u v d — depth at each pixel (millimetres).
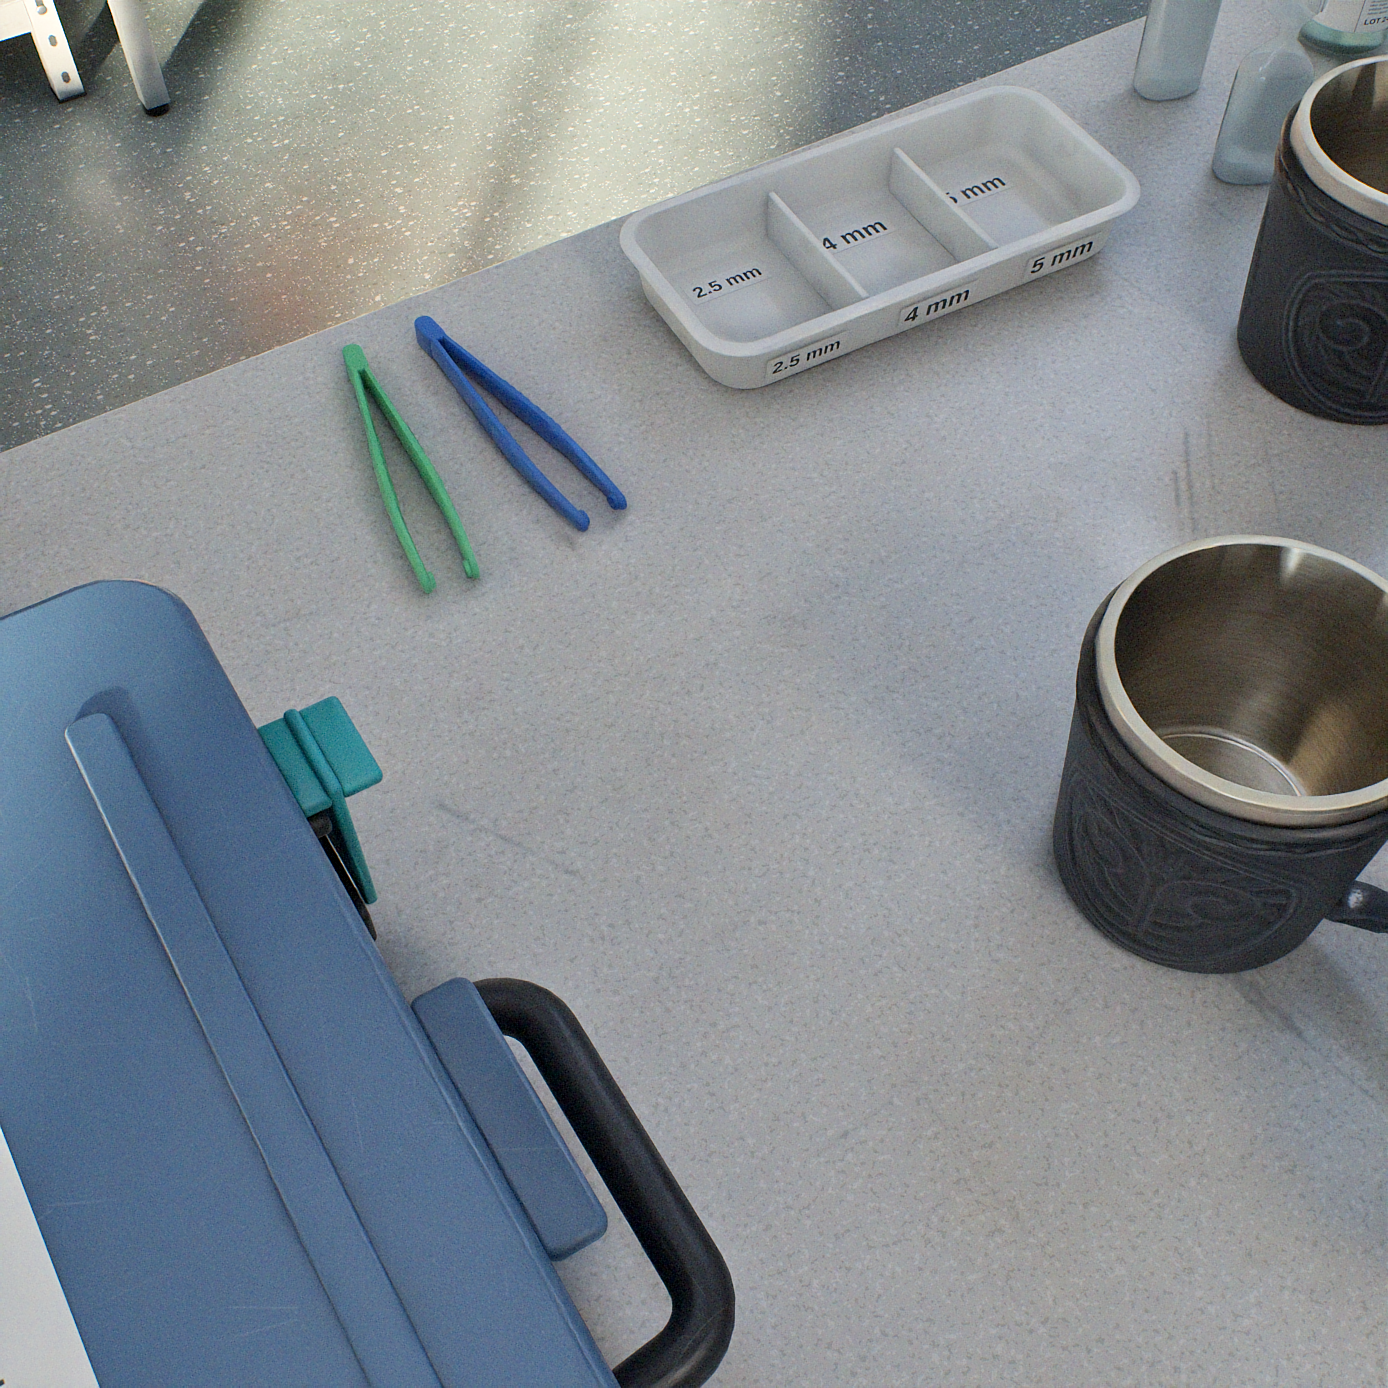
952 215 685
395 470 634
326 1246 338
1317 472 630
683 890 529
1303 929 493
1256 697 520
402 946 518
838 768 555
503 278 697
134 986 375
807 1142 481
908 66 2121
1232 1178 474
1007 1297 455
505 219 1954
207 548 613
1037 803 546
